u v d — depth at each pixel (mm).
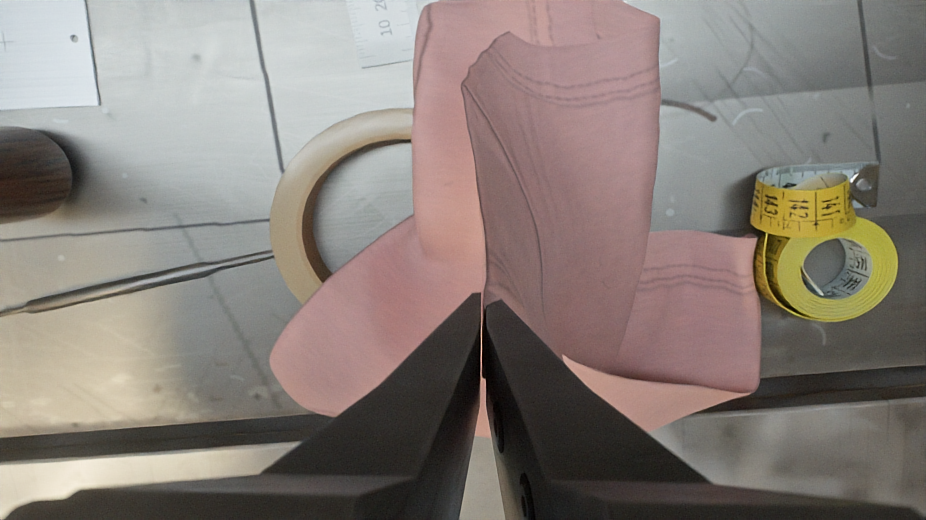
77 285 289
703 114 266
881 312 282
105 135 274
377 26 260
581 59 249
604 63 250
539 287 186
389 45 262
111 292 282
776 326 285
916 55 260
